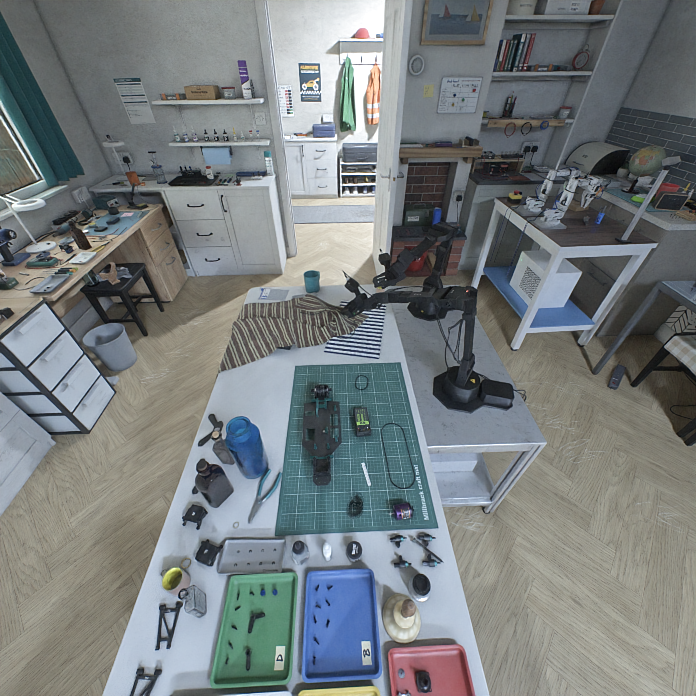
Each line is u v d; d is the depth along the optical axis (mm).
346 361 1264
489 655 1162
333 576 731
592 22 2367
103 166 2821
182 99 2462
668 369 2005
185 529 811
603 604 1270
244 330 1394
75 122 2529
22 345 1484
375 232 3280
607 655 1161
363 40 3994
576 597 1287
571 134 2874
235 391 1151
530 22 2364
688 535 1453
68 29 2300
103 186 2658
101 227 2254
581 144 2931
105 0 2213
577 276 2224
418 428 1032
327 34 4087
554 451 1768
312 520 823
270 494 869
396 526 812
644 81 2539
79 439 1834
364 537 796
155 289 2758
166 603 700
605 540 1439
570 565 1368
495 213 2508
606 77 2612
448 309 1670
